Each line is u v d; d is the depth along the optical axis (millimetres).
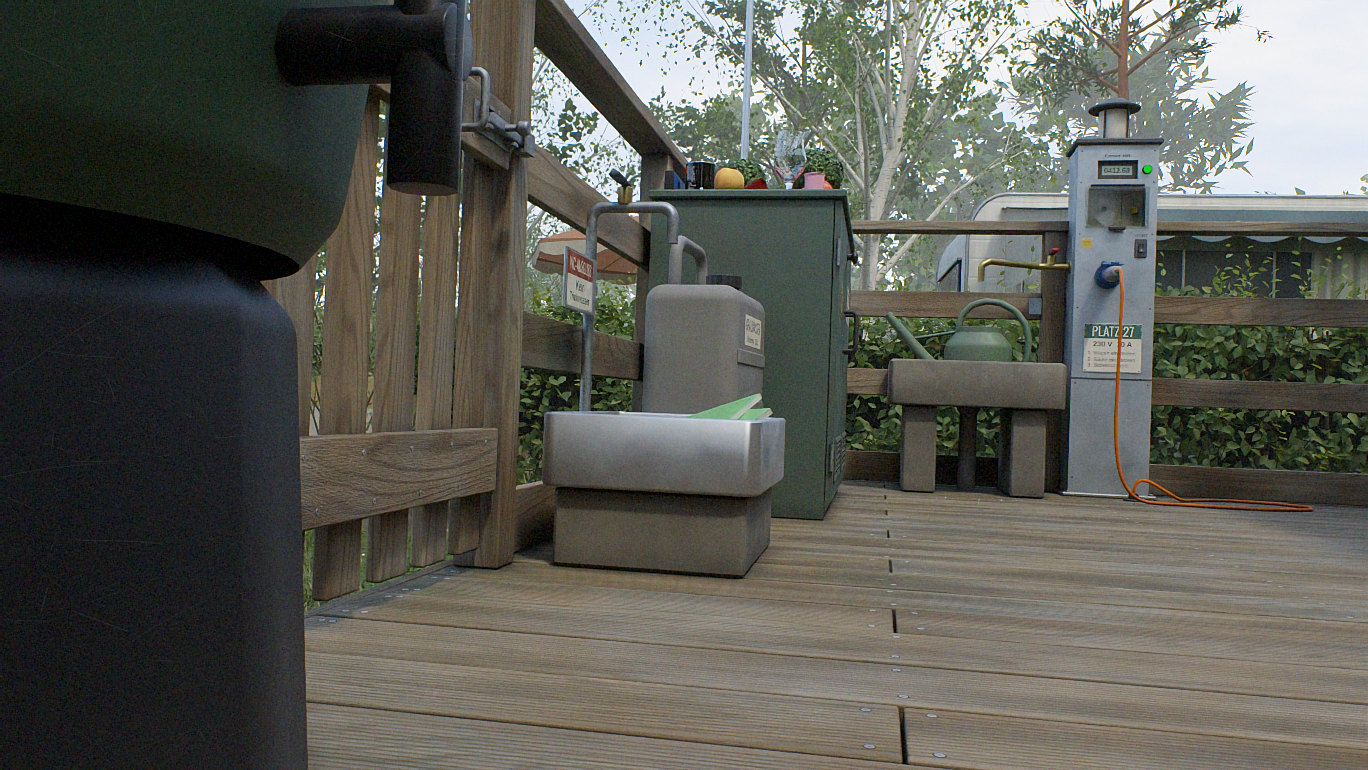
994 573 1646
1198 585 1604
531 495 1716
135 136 280
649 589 1399
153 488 304
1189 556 1940
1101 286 3290
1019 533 2218
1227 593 1540
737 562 1501
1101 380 3293
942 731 825
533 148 1526
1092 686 981
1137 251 3276
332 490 1042
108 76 271
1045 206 8472
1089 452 3295
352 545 1130
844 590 1446
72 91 264
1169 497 3398
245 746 326
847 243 2776
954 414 5269
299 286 1010
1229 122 48617
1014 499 3088
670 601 1320
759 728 813
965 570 1666
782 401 2342
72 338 287
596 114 17125
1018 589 1503
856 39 16171
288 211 349
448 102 312
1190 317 3398
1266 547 2136
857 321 2679
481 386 1481
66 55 261
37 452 278
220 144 303
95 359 292
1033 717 877
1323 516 2909
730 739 784
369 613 1177
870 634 1167
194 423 316
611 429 1521
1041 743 804
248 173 318
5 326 273
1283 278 5960
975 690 951
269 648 367
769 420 1609
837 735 803
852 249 3067
